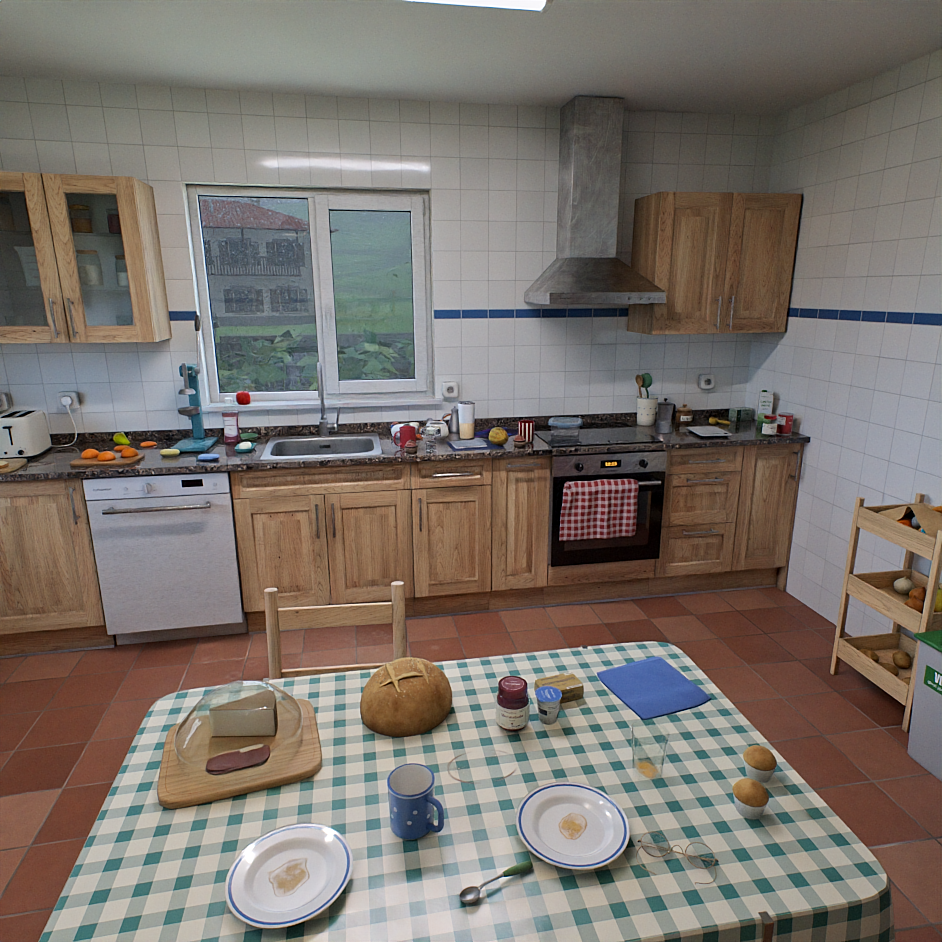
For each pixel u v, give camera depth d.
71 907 1.048
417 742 1.410
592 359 3.876
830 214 3.347
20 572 3.030
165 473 2.995
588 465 3.364
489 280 3.651
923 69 2.801
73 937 1.001
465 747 1.394
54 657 3.177
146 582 3.126
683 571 3.678
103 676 3.019
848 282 3.249
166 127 3.193
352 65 2.840
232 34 2.506
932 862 2.051
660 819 1.208
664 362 3.963
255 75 2.981
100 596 3.123
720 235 3.486
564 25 2.416
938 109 2.740
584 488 3.310
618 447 3.371
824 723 2.684
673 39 2.561
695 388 4.043
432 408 3.775
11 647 3.171
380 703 1.433
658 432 3.675
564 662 1.707
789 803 1.248
